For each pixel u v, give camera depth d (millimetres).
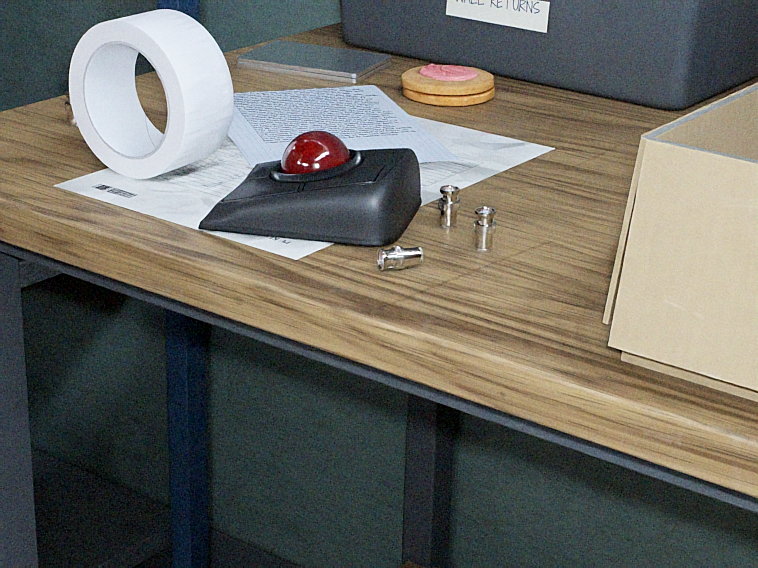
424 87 1275
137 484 2169
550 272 946
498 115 1255
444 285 923
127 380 2118
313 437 1937
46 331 2193
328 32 1502
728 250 764
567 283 930
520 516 1775
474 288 919
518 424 905
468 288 919
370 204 967
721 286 767
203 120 1057
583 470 1703
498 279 933
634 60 1276
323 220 975
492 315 883
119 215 1019
